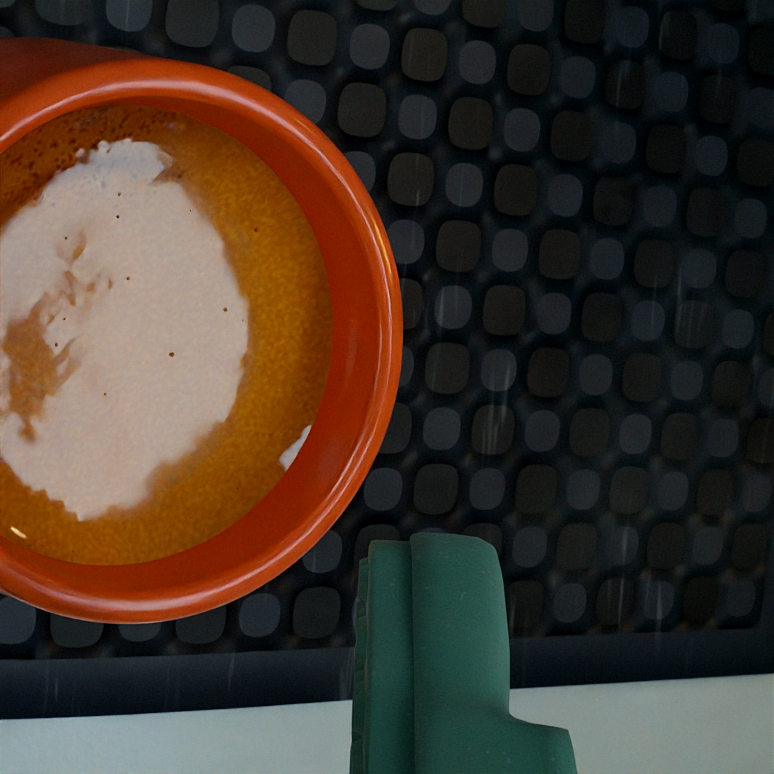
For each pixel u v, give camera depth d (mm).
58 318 181
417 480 263
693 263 285
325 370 194
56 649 236
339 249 188
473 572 132
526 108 266
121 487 186
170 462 189
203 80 171
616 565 285
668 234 282
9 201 176
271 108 175
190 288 188
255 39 241
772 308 293
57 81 165
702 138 283
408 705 117
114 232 183
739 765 310
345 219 183
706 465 292
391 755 112
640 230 279
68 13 227
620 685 293
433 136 258
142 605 175
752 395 295
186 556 186
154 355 187
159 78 169
